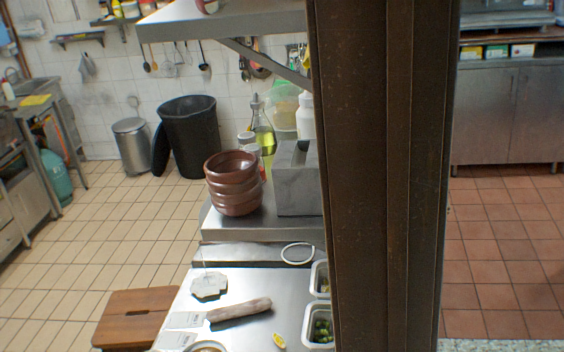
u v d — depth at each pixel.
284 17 0.653
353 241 0.727
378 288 0.769
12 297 3.021
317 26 0.568
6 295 3.043
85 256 3.315
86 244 3.438
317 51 0.592
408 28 0.544
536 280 2.659
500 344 2.324
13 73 4.148
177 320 1.514
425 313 0.784
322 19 0.563
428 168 0.646
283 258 1.706
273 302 1.502
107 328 2.007
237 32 0.672
